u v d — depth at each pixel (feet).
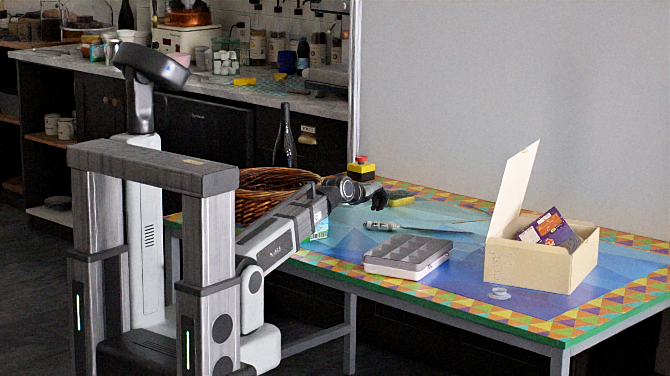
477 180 12.536
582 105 11.513
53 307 16.440
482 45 12.192
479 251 10.771
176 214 11.827
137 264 9.143
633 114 11.156
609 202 11.497
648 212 11.228
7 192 21.337
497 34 12.042
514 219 10.579
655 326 14.312
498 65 12.100
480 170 12.486
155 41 18.301
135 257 9.118
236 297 8.372
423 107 12.861
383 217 11.813
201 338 8.167
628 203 11.357
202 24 18.101
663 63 10.859
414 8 12.709
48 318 16.029
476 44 12.241
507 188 9.952
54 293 16.991
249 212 11.328
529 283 9.786
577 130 11.600
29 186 19.808
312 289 15.508
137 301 9.211
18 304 16.535
